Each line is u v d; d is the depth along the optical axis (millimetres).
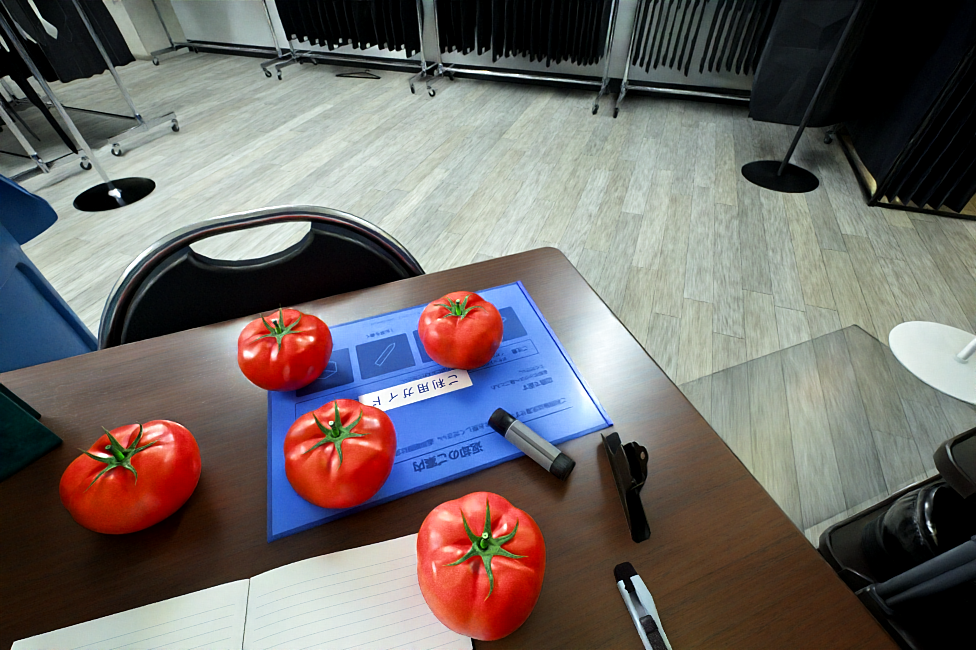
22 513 373
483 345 435
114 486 328
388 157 2570
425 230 2004
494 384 462
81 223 2088
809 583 328
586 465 398
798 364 1410
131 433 362
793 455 1184
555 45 3059
